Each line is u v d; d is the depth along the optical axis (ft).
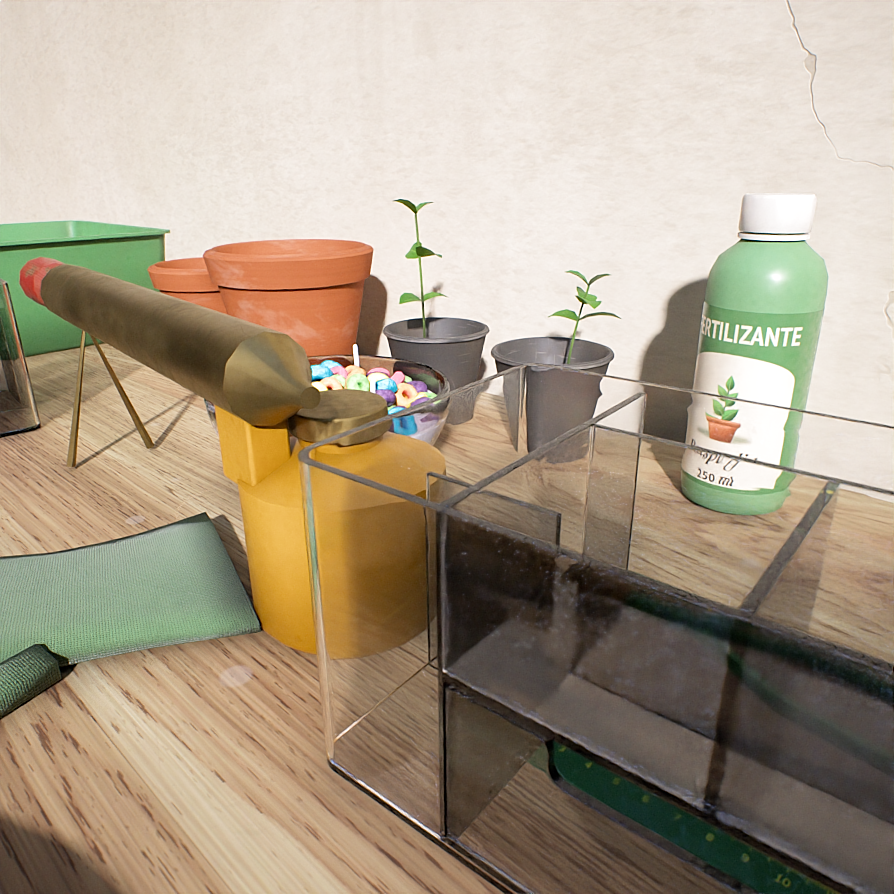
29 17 3.748
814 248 1.437
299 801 0.721
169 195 3.226
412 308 2.312
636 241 1.702
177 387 2.103
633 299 1.750
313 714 0.836
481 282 2.076
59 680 0.896
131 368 2.311
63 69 3.635
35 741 0.801
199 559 1.082
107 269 2.551
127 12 3.043
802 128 1.393
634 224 1.694
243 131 2.693
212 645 0.960
